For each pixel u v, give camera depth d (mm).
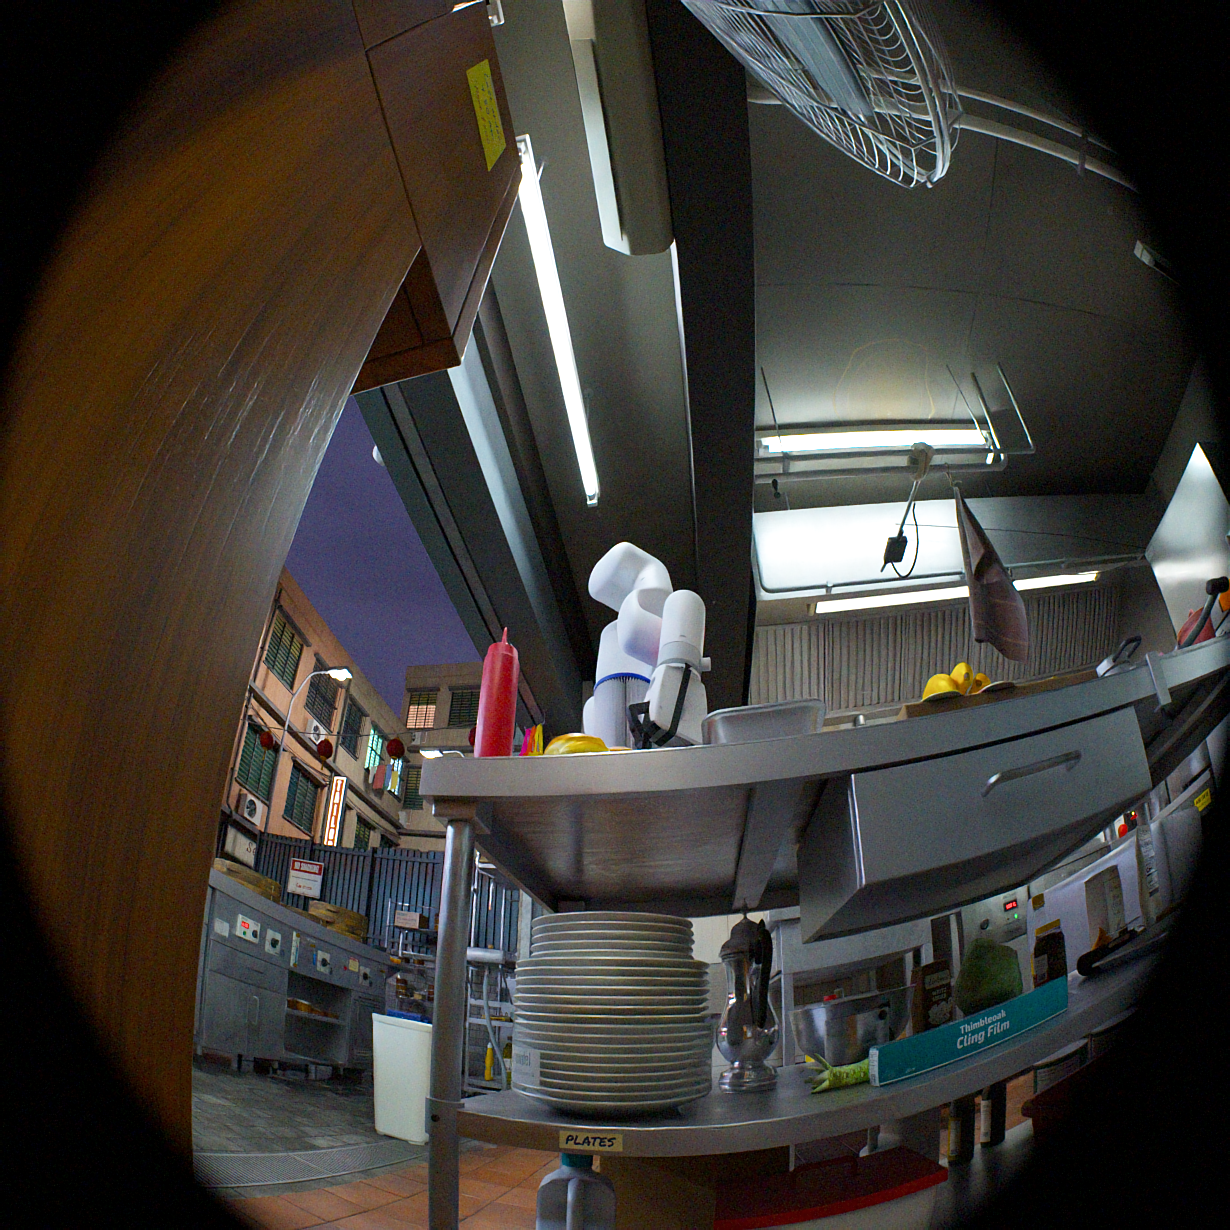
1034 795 542
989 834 538
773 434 2490
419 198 252
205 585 120
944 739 608
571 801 794
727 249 1417
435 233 275
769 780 632
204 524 120
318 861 6332
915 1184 414
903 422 2414
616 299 2091
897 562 2245
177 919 93
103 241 74
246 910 2327
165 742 101
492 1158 1737
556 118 1574
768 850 873
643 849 964
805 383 2320
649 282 2034
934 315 1992
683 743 903
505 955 3013
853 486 2726
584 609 3496
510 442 2280
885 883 595
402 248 236
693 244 1413
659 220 1336
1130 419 2118
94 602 82
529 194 1434
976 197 1571
